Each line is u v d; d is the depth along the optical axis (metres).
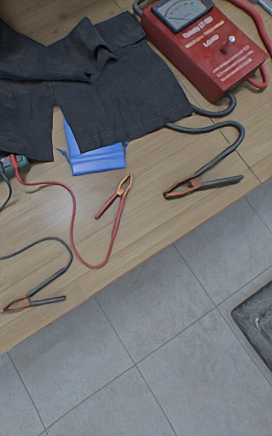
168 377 1.113
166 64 0.453
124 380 1.108
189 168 0.418
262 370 1.128
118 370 1.116
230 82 0.410
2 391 1.090
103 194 0.405
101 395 1.093
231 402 1.099
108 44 0.462
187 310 1.178
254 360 1.135
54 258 0.382
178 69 0.458
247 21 0.487
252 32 0.482
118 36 0.469
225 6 0.495
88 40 0.423
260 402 1.104
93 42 0.419
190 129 0.425
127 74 0.445
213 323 1.167
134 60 0.451
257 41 0.478
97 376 1.110
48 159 0.413
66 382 1.102
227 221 1.276
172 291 1.196
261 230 1.269
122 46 0.455
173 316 1.171
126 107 0.429
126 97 0.431
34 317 0.363
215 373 1.120
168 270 1.218
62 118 0.434
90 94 0.441
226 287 1.204
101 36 0.466
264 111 0.445
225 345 1.146
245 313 1.092
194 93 0.450
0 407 1.077
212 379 1.115
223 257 1.236
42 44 0.447
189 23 0.427
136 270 1.215
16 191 0.404
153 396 1.095
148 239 0.390
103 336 1.147
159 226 0.395
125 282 1.202
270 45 0.466
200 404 1.093
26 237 0.388
